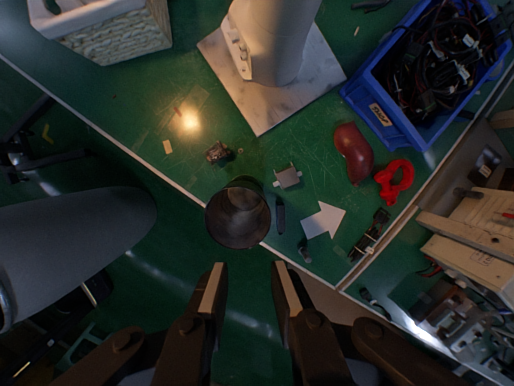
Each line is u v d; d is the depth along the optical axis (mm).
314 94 356
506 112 342
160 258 1357
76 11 202
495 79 349
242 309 1480
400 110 276
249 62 307
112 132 381
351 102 357
